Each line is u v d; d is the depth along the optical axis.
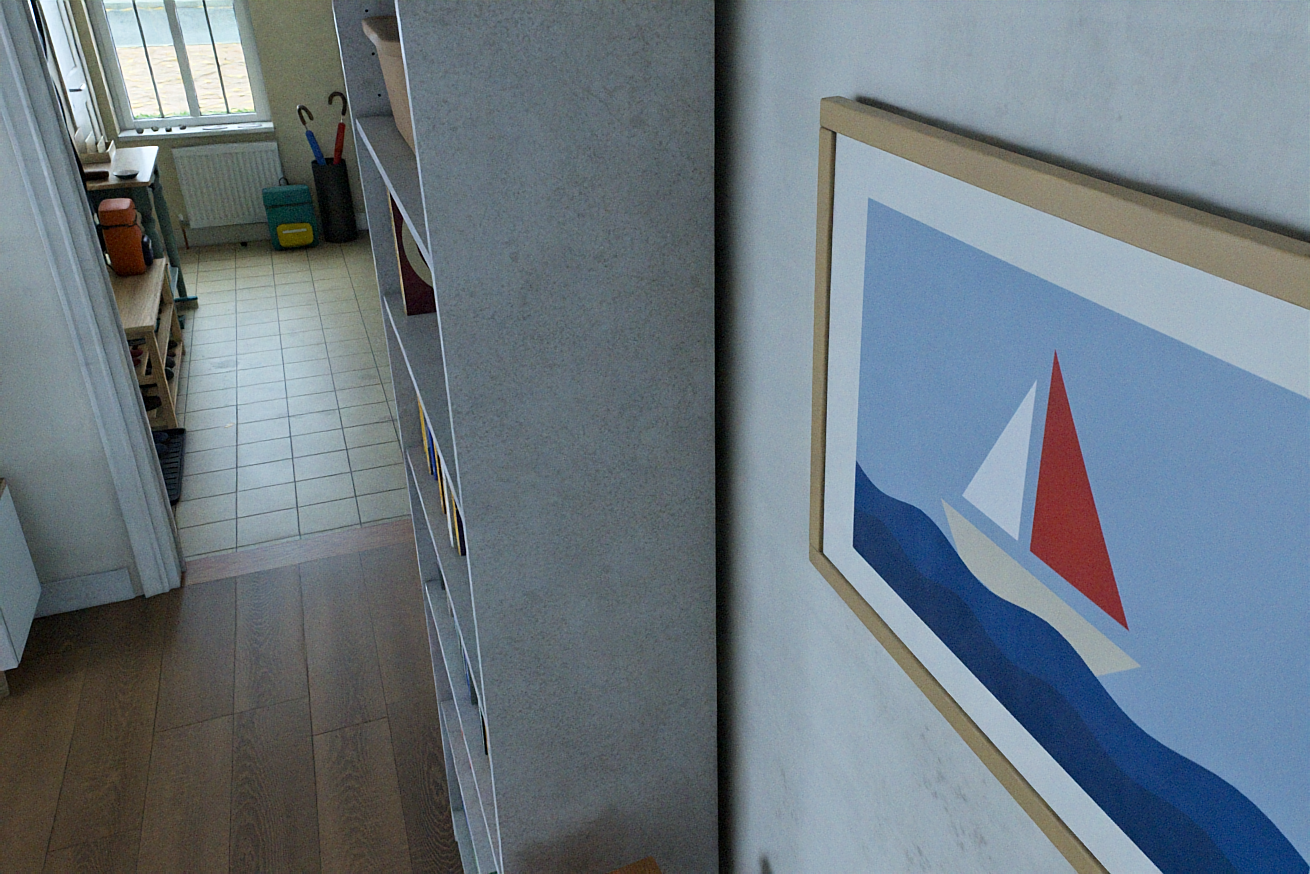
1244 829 0.598
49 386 3.174
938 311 0.777
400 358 2.049
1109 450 0.635
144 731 2.951
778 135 1.028
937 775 0.944
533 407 1.191
